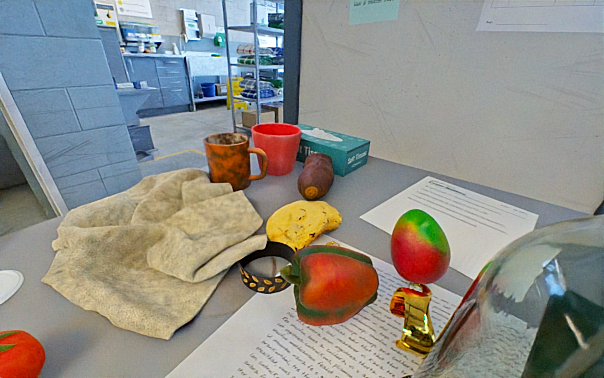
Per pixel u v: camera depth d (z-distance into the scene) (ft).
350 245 1.165
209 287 0.894
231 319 0.805
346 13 2.124
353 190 1.655
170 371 0.664
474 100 1.859
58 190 3.859
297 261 0.804
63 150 3.751
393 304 0.868
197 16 14.473
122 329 0.755
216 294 0.888
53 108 3.502
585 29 1.411
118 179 4.532
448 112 1.987
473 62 1.773
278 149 1.635
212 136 1.527
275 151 1.642
